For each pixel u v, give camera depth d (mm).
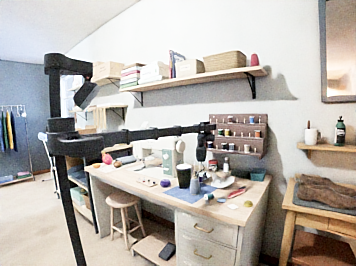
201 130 931
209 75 1150
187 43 1470
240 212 753
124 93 2052
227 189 1010
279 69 1066
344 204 635
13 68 3072
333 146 849
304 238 899
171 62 1375
